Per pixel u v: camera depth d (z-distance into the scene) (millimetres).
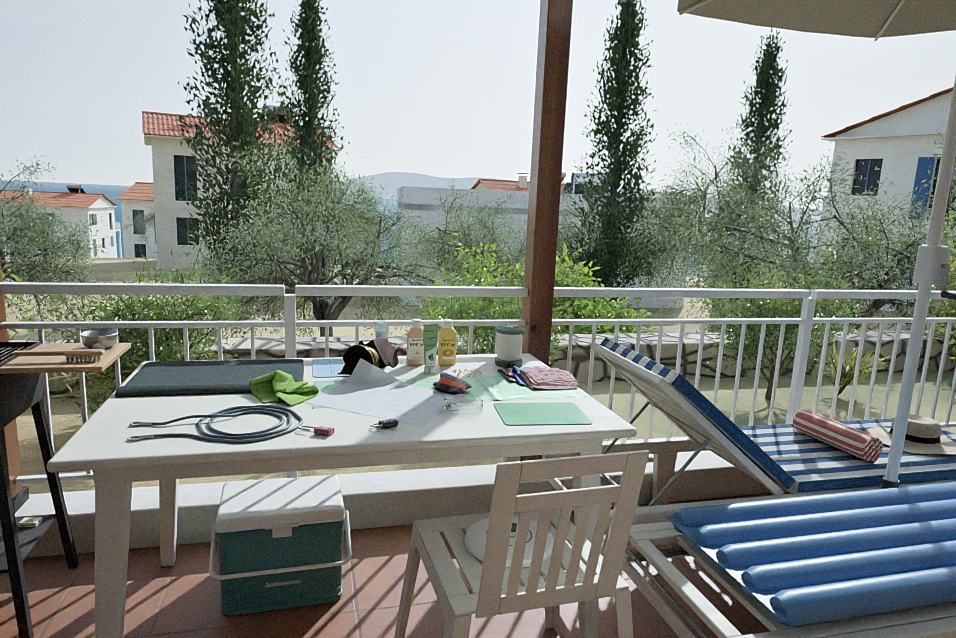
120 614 1479
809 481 2268
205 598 2046
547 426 1670
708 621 1555
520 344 2243
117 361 2256
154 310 3102
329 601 2043
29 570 2152
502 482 1214
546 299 2574
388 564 2280
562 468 1243
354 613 2005
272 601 1991
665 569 1756
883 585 1565
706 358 5026
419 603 2069
